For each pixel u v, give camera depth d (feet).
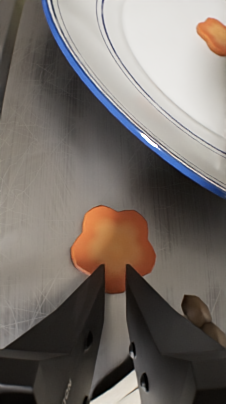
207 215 0.542
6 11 0.576
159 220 0.515
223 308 0.492
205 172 0.437
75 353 0.238
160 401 0.217
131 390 0.368
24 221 0.460
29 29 0.589
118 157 0.535
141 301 0.302
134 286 0.335
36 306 0.425
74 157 0.515
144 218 0.493
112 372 0.418
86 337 0.271
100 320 0.347
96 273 0.372
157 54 0.602
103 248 0.459
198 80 0.607
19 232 0.453
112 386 0.411
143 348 0.276
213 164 0.483
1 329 0.402
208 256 0.516
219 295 0.498
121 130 0.556
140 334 0.288
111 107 0.414
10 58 0.550
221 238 0.534
